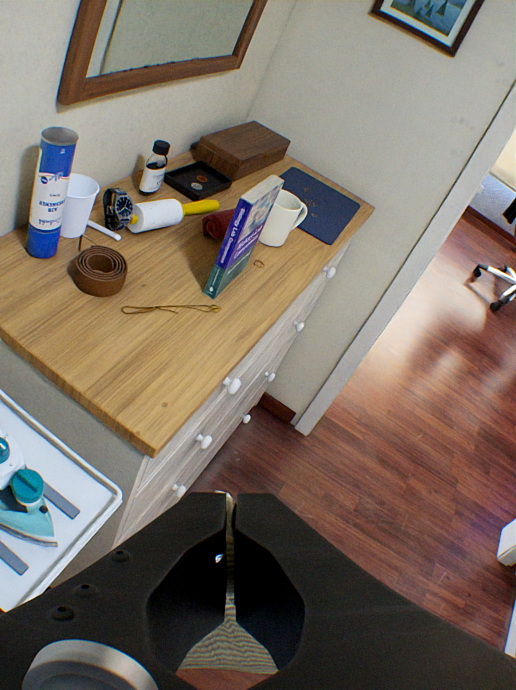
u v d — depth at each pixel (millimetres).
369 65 1253
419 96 1239
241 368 1042
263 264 1038
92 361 730
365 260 1549
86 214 873
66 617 72
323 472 1904
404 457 2100
